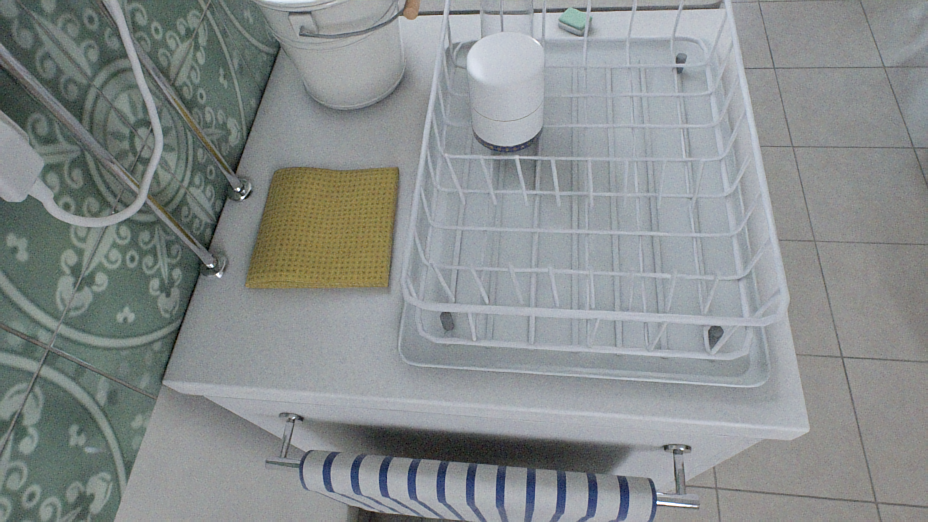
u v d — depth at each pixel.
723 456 0.595
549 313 0.426
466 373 0.522
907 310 1.412
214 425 0.659
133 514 0.528
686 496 0.538
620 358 0.511
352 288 0.578
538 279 0.558
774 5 1.979
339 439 0.727
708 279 0.539
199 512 0.635
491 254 0.577
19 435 0.402
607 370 0.506
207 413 0.643
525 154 0.634
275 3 0.546
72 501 0.452
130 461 0.516
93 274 0.464
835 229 1.540
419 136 0.667
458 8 0.766
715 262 0.547
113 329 0.489
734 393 0.489
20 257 0.398
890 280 1.454
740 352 0.471
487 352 0.527
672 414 0.486
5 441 0.393
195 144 0.595
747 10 1.980
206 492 0.647
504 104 0.540
